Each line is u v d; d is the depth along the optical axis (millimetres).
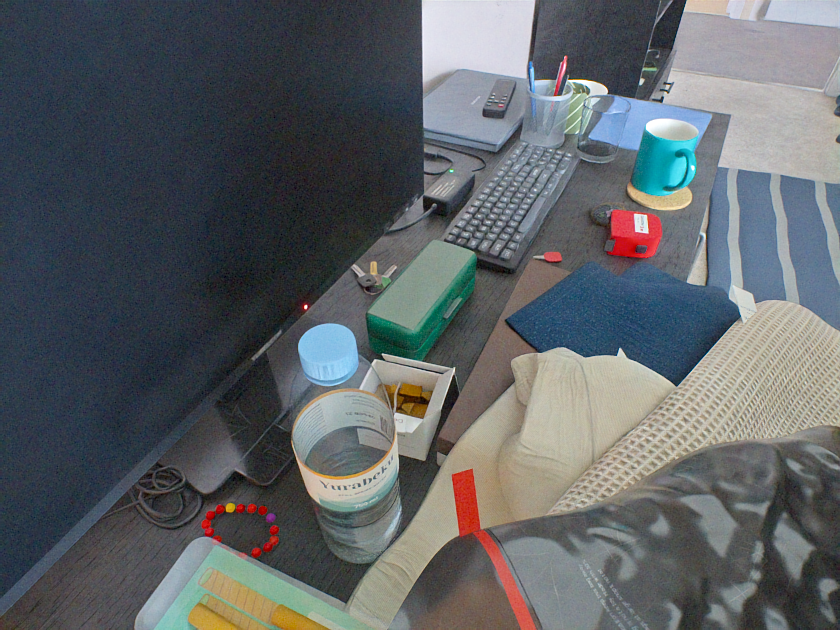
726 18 4080
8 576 333
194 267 388
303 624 350
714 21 4030
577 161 928
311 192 484
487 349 548
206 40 336
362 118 519
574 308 591
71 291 310
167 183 345
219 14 339
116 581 441
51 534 352
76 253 305
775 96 2980
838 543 327
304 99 436
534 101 961
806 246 1958
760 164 2423
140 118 314
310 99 442
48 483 337
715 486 337
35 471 326
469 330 646
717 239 1989
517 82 1172
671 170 813
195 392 432
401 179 632
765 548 297
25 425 311
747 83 3126
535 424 423
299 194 469
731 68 3308
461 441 462
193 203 369
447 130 1003
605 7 1595
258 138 404
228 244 411
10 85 250
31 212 277
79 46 272
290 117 428
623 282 613
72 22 265
